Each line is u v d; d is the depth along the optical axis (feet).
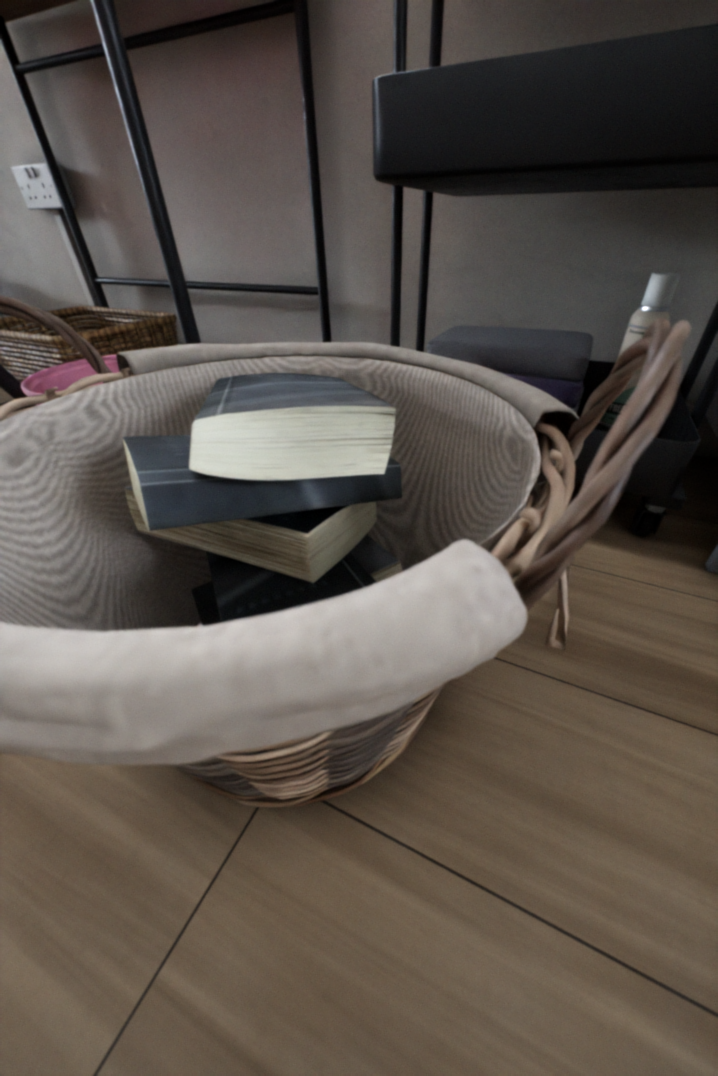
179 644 0.366
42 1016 0.759
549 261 2.362
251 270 3.157
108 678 0.343
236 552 0.994
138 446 0.851
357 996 0.775
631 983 0.785
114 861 0.944
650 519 1.807
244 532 0.942
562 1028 0.741
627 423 0.402
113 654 0.358
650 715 1.213
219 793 1.022
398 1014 0.756
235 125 2.646
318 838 0.976
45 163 3.241
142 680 0.343
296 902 0.884
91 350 1.129
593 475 0.417
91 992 0.782
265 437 0.716
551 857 0.942
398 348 1.258
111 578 1.119
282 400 0.772
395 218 1.737
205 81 2.579
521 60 1.120
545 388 2.000
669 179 1.490
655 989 0.778
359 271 2.829
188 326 1.933
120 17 2.578
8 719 0.351
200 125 2.734
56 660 0.353
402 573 0.427
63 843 0.973
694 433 1.550
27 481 0.935
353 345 1.292
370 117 2.336
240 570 1.016
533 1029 0.741
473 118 1.224
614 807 1.022
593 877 0.913
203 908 0.877
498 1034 0.737
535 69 1.118
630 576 1.695
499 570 0.419
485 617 0.402
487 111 1.203
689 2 1.693
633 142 1.118
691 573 1.706
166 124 2.820
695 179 1.501
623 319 2.368
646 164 1.139
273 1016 0.756
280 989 0.783
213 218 3.053
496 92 1.174
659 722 1.196
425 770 1.096
